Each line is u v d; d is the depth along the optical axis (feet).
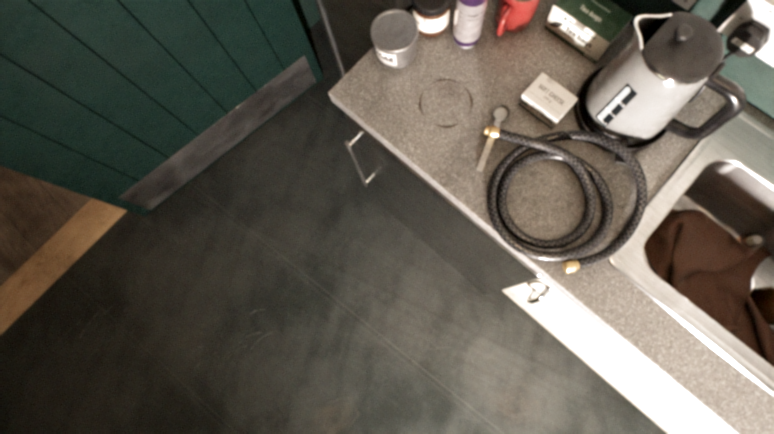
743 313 3.074
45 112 3.848
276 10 4.722
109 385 5.603
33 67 3.483
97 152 4.585
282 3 4.702
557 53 2.989
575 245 2.702
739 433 2.428
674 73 2.142
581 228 2.662
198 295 5.790
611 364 3.994
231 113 5.541
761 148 2.758
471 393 5.336
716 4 2.507
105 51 3.783
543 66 2.974
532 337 5.436
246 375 5.533
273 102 5.953
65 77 3.723
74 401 5.585
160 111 4.729
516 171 2.776
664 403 3.707
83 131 4.267
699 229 3.104
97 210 6.115
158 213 6.071
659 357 2.536
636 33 2.239
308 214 5.944
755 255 3.145
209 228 5.981
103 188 5.055
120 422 5.497
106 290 5.876
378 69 3.040
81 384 5.626
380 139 3.004
